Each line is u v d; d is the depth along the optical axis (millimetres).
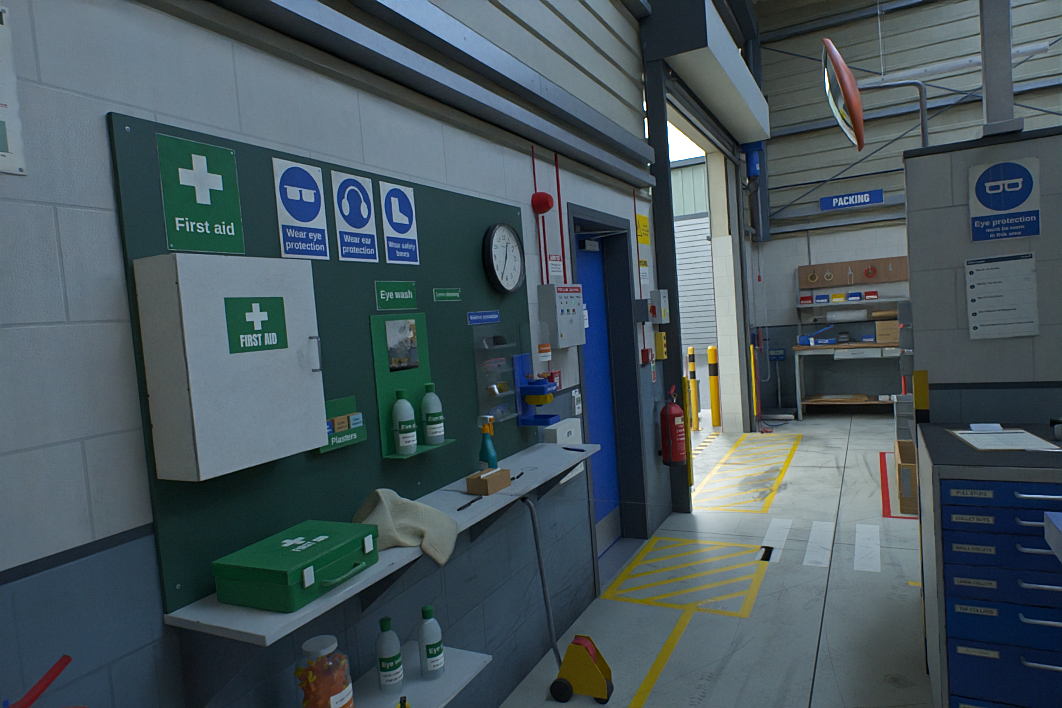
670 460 4513
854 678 2617
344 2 2006
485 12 2805
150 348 1370
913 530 4154
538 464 2554
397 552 1684
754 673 2706
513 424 2779
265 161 1686
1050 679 1854
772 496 5089
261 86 1705
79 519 1274
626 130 4355
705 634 3055
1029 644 1869
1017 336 2375
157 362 1363
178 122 1494
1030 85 7186
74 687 1254
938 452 2066
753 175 7460
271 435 1498
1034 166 2313
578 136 3633
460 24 2430
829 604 3255
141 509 1382
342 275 1915
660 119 4681
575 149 3352
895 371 8089
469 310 2512
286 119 1774
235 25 1651
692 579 3675
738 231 7447
